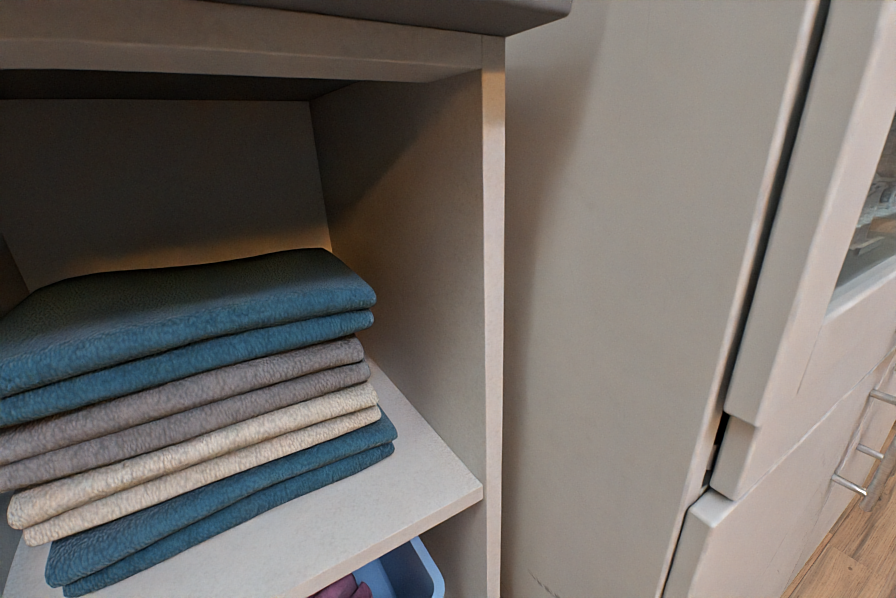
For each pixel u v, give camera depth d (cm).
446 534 50.2
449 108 27.5
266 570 30.1
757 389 20.7
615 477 30.6
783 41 16.2
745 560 34.6
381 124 37.5
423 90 29.8
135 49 16.1
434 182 31.7
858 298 24.9
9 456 24.3
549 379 34.6
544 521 40.7
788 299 18.6
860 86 14.9
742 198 18.9
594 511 33.6
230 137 52.7
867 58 14.6
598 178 25.5
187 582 29.4
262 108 53.6
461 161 27.8
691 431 24.1
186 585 29.2
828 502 56.5
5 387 22.5
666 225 22.4
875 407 51.3
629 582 32.0
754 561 37.4
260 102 53.3
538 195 30.5
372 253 48.2
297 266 38.3
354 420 36.6
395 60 20.9
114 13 14.8
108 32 14.9
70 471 26.0
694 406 23.6
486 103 24.6
